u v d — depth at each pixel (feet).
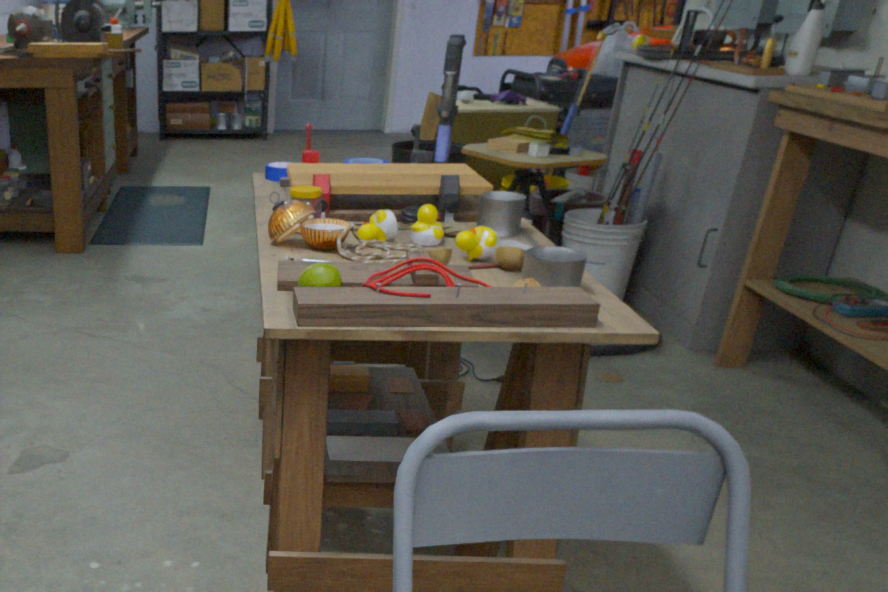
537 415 3.338
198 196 18.915
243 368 10.660
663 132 11.134
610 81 15.376
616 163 13.461
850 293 9.225
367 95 26.400
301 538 5.572
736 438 8.955
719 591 6.742
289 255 5.886
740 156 10.014
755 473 8.326
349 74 26.147
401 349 8.882
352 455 6.469
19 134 17.502
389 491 6.480
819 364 10.626
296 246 6.081
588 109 15.592
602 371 10.491
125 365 10.772
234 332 11.742
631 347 10.886
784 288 9.532
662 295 11.782
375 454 6.460
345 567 5.554
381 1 25.196
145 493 8.093
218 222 17.020
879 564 7.033
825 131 8.560
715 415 9.424
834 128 8.433
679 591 6.746
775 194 9.601
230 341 11.453
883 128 7.659
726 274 10.593
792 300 9.384
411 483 3.358
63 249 15.169
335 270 4.940
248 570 7.030
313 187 6.370
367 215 6.656
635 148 11.704
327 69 26.114
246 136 26.180
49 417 9.511
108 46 14.104
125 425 9.327
